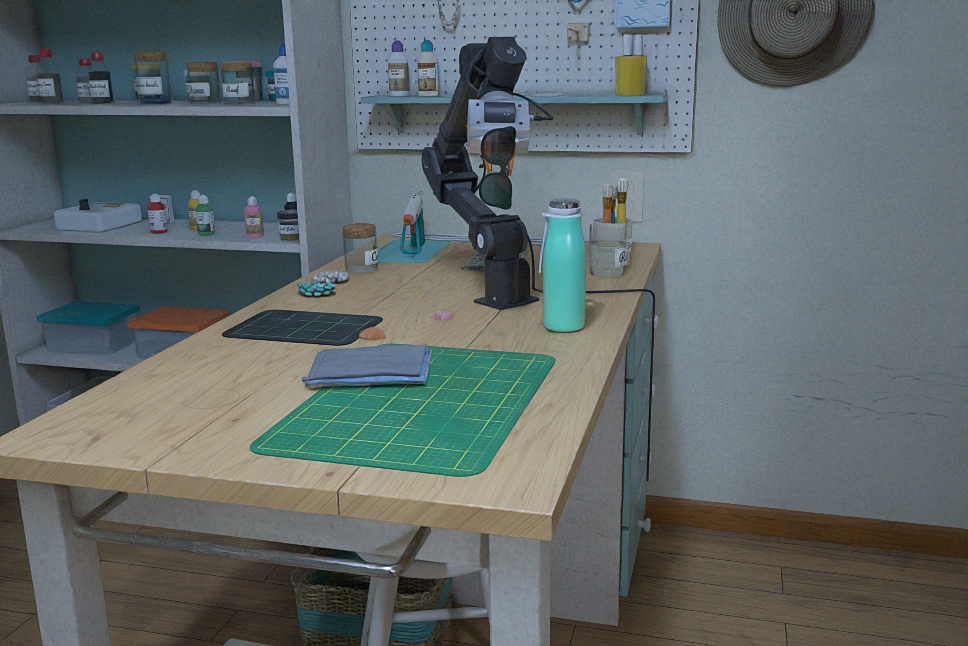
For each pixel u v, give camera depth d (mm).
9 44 2488
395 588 1546
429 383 1361
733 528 2467
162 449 1156
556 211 1549
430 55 2249
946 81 2069
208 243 2323
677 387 2414
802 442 2369
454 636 2052
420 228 2279
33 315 2626
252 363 1468
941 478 2305
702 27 2165
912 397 2270
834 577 2257
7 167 2504
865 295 2234
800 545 2401
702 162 2246
